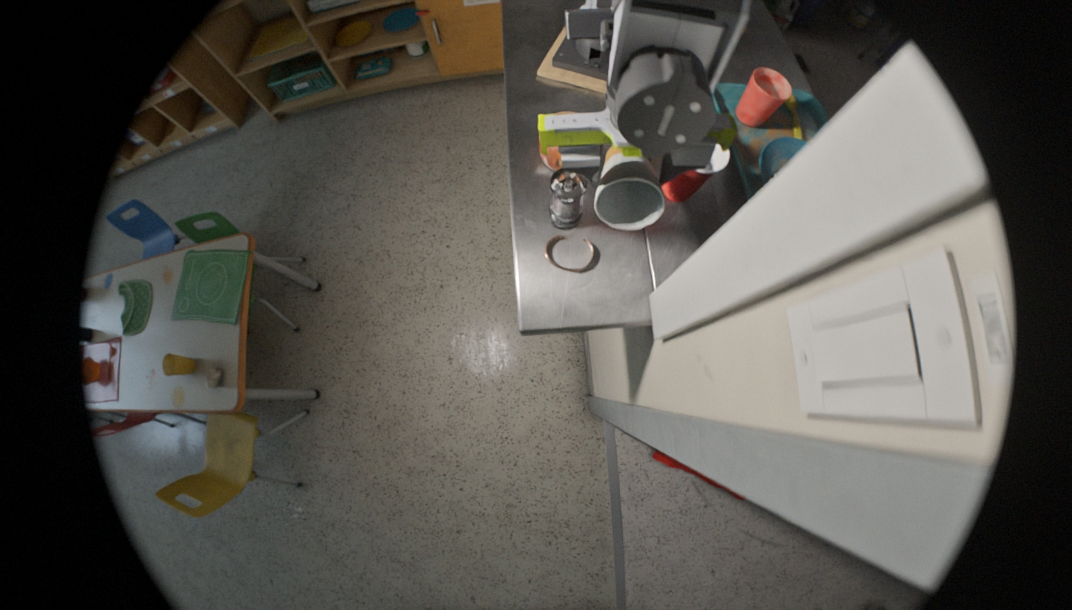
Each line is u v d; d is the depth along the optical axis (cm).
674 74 16.3
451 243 147.5
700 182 45.0
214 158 158.3
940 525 9.3
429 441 134.7
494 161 153.9
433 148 155.4
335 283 145.0
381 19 134.8
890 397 13.0
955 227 9.5
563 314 49.3
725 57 17.3
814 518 17.4
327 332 141.5
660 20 16.2
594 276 50.2
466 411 136.6
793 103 55.1
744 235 23.9
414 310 143.0
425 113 159.0
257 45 123.9
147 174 158.9
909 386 11.9
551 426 135.8
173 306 92.3
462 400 137.3
